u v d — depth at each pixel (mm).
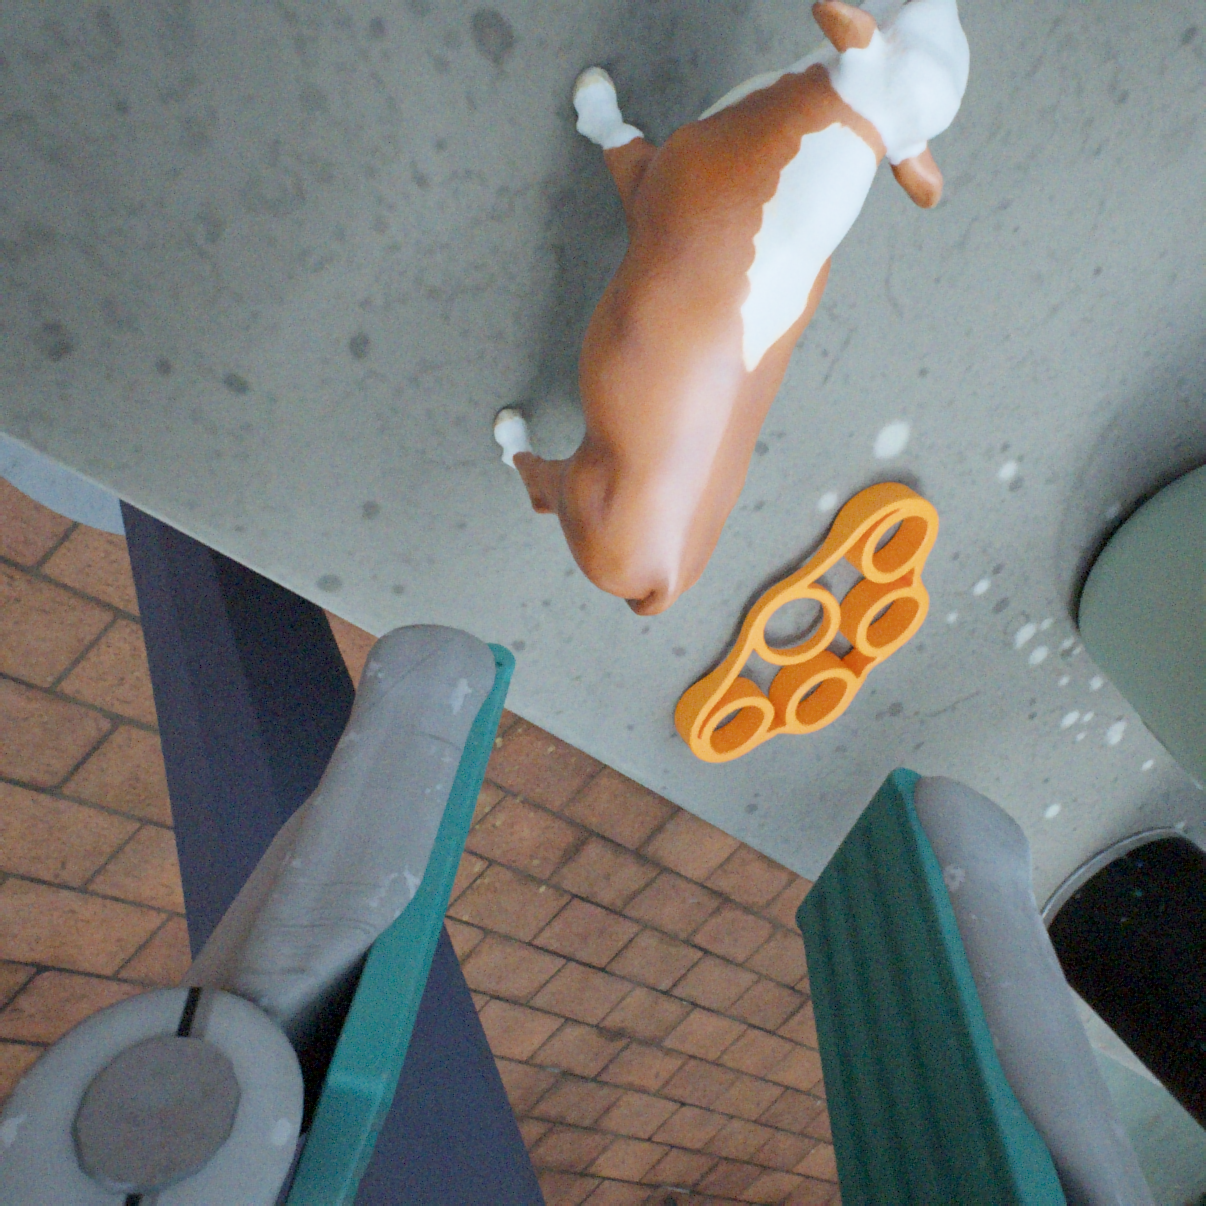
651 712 351
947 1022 84
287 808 467
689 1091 2309
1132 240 323
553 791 1589
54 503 994
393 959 70
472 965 1742
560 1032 1967
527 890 1697
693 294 191
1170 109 301
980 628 403
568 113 230
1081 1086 80
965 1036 81
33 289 207
